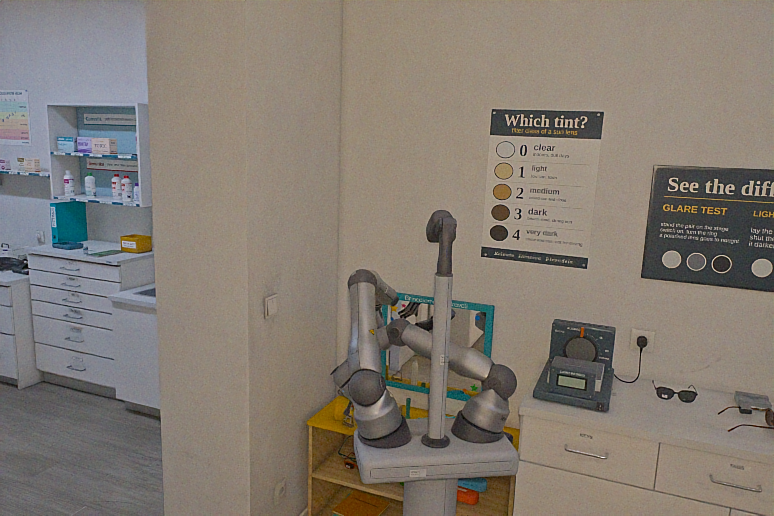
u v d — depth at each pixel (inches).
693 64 83.53
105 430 141.73
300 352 100.78
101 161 167.22
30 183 180.20
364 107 103.40
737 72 81.68
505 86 93.77
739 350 87.02
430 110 99.00
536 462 82.21
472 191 98.45
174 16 82.51
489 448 73.51
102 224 171.55
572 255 93.91
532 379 99.61
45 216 179.98
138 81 158.41
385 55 100.47
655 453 75.93
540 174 93.82
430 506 74.15
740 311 86.16
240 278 85.28
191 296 89.27
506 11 91.94
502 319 99.95
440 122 98.67
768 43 79.82
